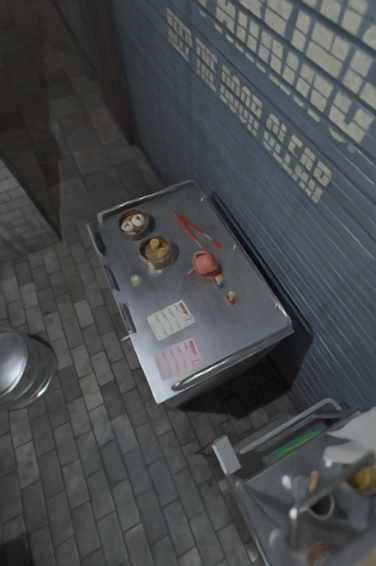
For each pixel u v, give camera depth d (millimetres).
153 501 1495
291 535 385
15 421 1665
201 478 1541
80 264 2157
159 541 1424
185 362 979
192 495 1507
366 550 315
